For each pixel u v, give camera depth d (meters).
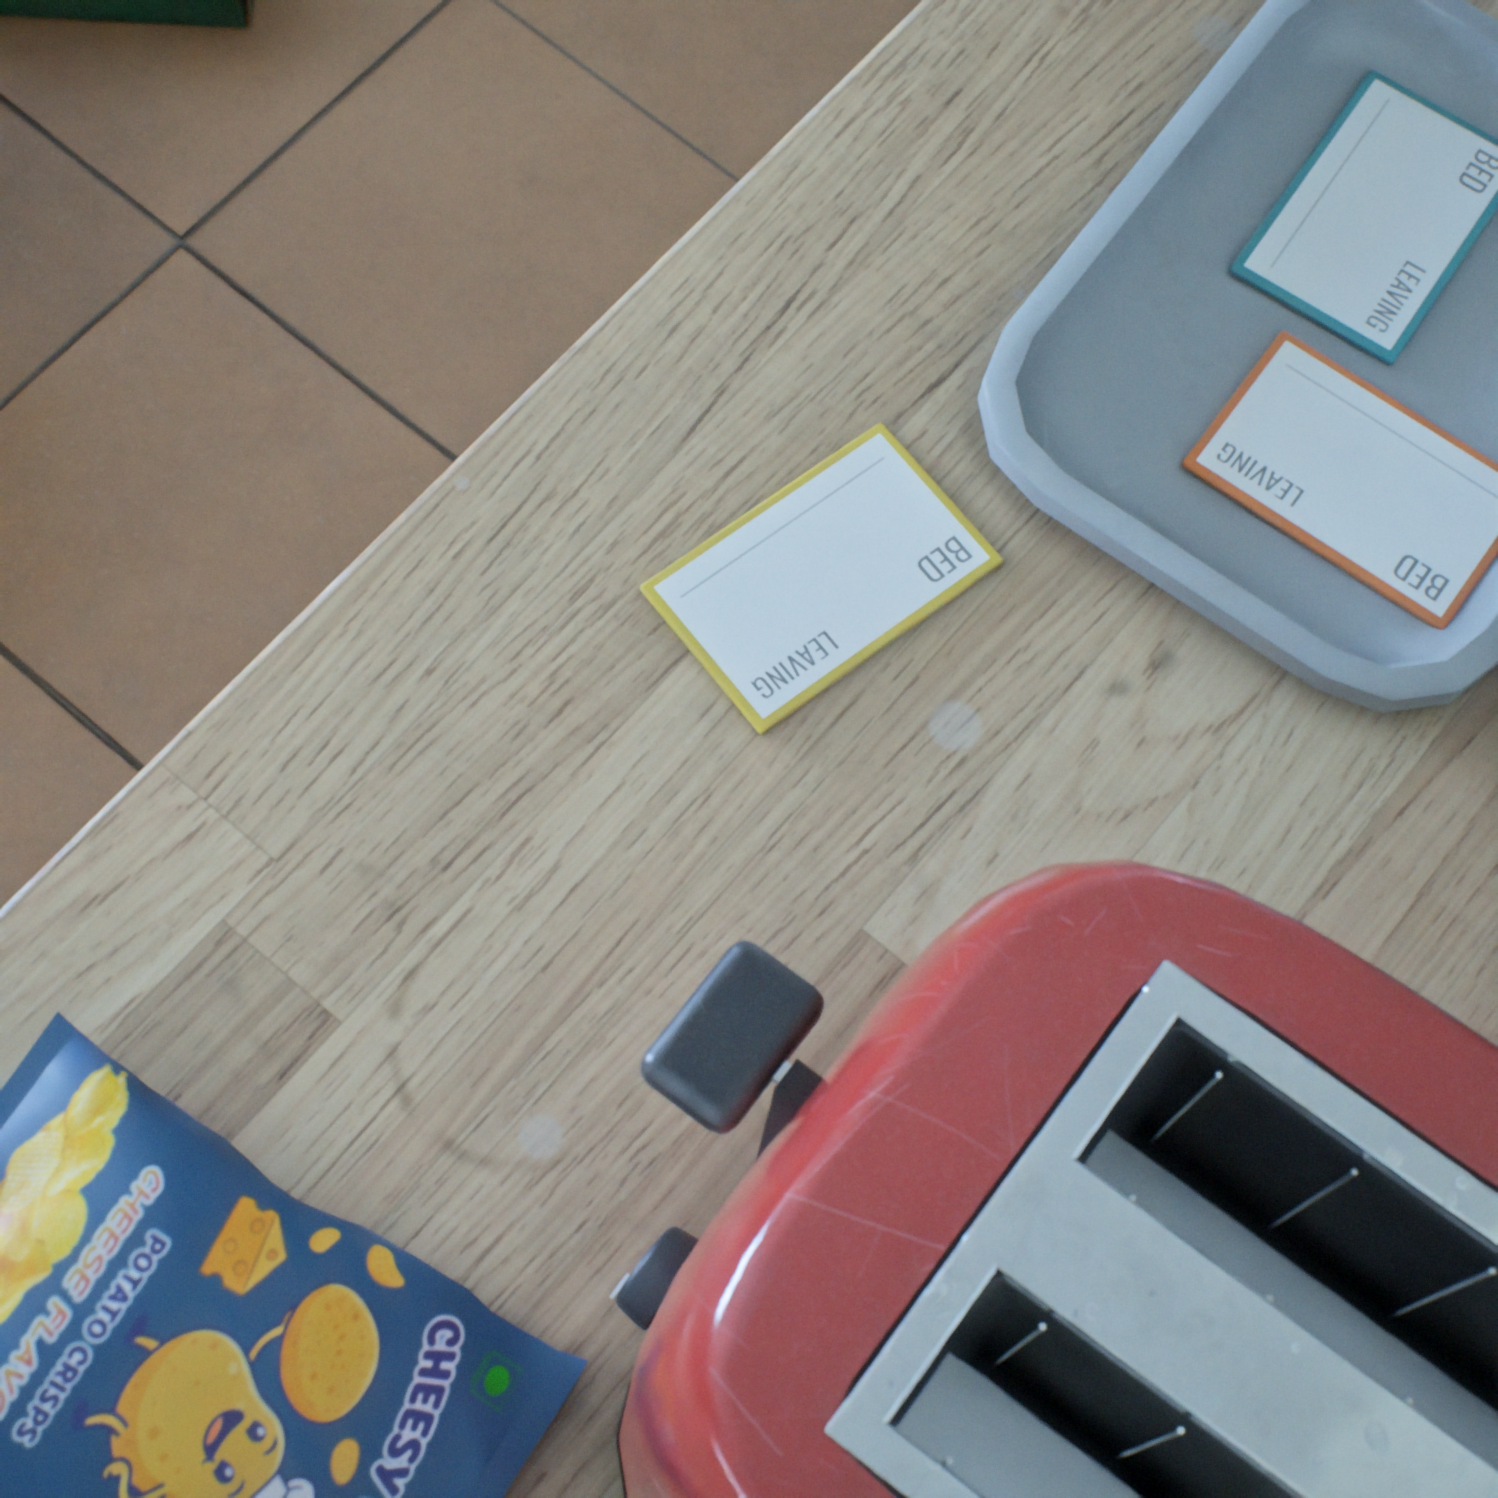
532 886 0.643
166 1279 0.565
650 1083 0.465
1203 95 0.717
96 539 1.664
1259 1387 0.418
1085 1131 0.433
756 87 1.816
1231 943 0.447
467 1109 0.621
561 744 0.658
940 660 0.671
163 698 1.625
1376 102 0.734
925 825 0.654
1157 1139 0.499
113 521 1.669
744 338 0.704
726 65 1.822
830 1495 0.410
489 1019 0.630
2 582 1.650
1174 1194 0.501
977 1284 0.422
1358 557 0.679
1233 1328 0.421
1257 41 0.724
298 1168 0.614
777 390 0.699
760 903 0.644
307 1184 0.613
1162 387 0.701
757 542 0.678
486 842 0.647
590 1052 0.628
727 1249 0.432
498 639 0.668
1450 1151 0.435
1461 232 0.719
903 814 0.655
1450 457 0.692
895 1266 0.424
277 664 0.663
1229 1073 0.447
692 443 0.692
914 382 0.702
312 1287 0.576
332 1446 0.571
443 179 1.777
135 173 1.768
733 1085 0.461
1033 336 0.686
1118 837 0.655
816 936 0.641
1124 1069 0.437
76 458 1.685
